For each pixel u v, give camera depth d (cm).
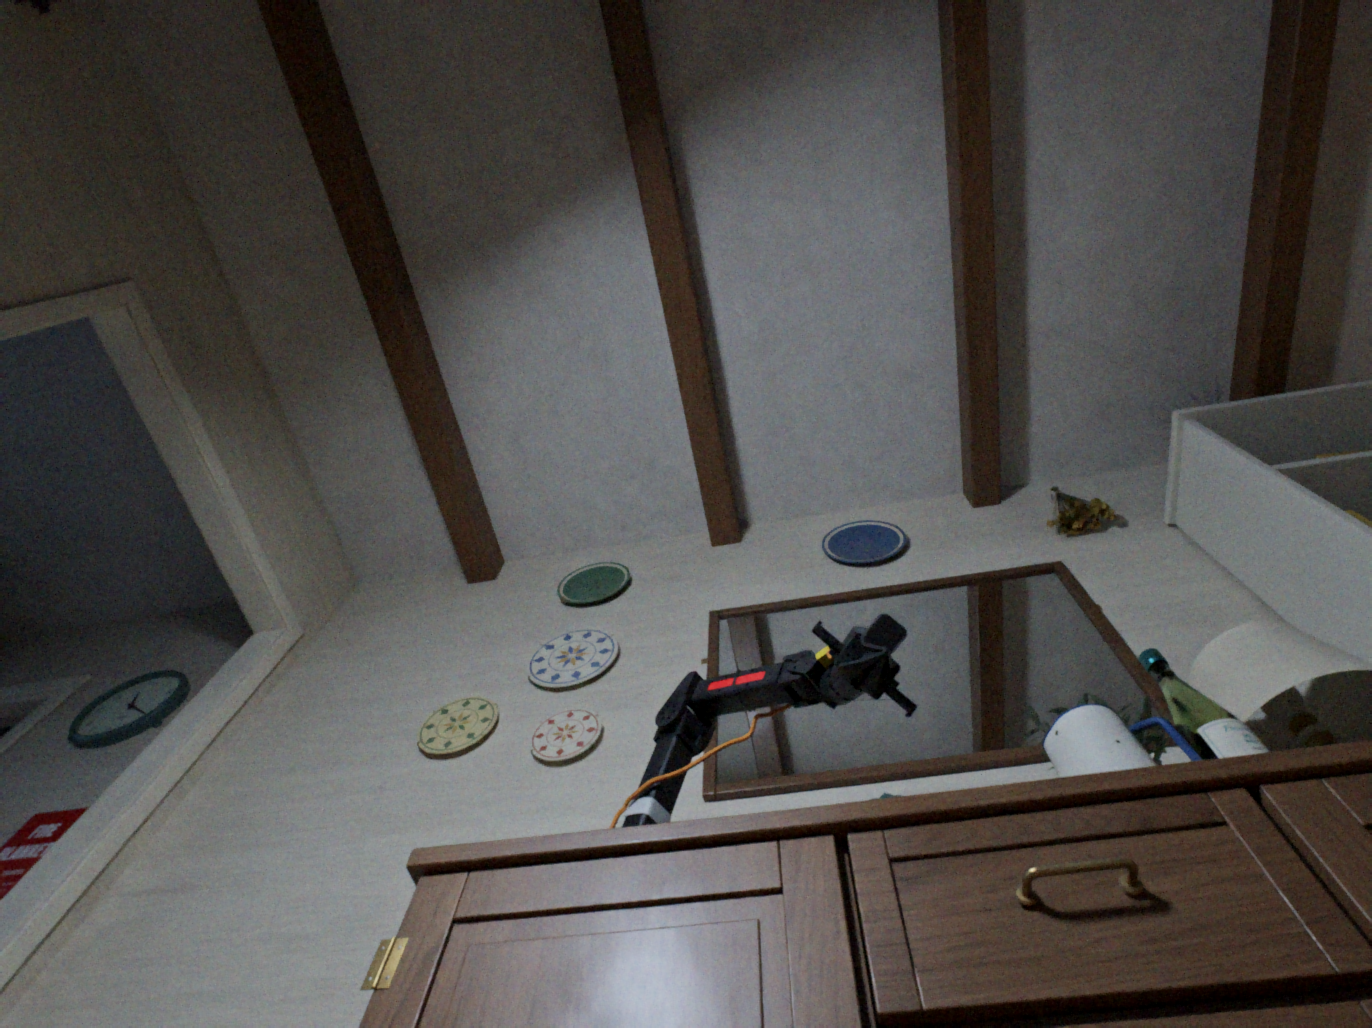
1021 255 215.5
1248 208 208.0
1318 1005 60.7
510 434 244.1
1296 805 76.6
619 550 256.8
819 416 238.4
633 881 83.6
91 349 235.6
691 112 202.3
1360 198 205.9
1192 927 68.5
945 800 83.9
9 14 166.4
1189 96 196.7
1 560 271.0
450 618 236.5
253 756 191.6
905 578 210.2
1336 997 62.6
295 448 246.0
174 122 206.6
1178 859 74.6
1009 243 214.2
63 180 174.1
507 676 203.1
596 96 201.2
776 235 215.4
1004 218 211.4
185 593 274.8
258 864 158.1
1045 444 240.1
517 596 241.3
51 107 173.7
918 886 77.4
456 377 236.3
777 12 191.6
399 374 224.2
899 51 194.5
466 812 161.0
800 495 250.4
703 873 82.8
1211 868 73.1
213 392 212.5
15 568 272.3
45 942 144.6
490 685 200.9
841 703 111.7
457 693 200.3
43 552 268.9
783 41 194.4
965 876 77.4
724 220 214.0
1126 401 233.1
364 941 136.6
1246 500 172.3
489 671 206.8
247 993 131.2
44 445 250.5
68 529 264.5
